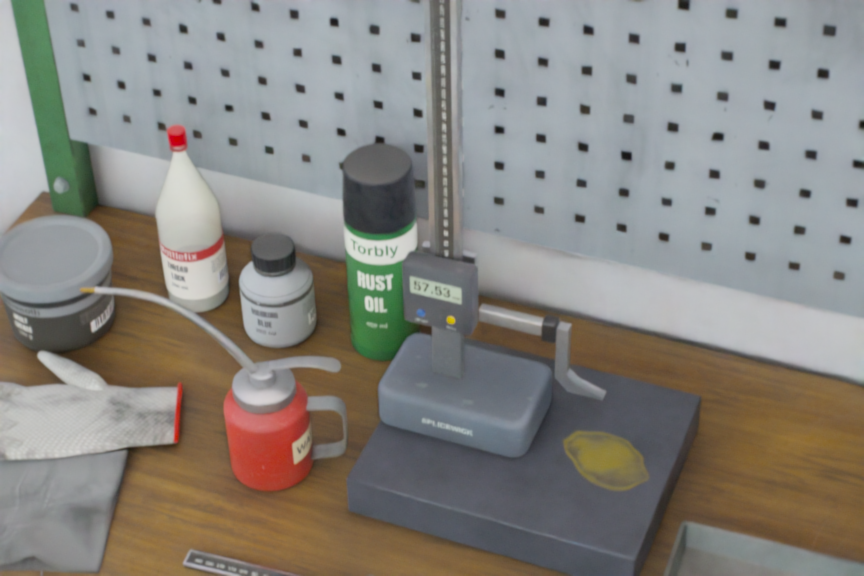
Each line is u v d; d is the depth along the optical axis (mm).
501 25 1446
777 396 1567
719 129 1426
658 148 1462
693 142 1444
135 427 1547
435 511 1438
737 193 1459
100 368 1629
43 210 1813
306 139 1610
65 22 1636
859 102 1360
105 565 1449
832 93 1364
